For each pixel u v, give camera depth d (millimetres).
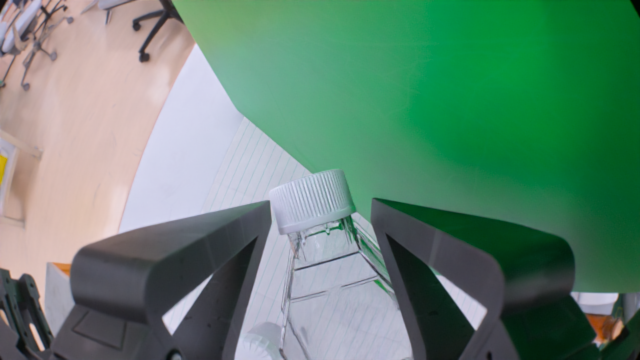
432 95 62
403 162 104
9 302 66
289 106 149
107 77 1241
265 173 263
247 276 85
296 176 262
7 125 1278
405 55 58
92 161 1129
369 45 64
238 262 87
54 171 1133
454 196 93
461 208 96
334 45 74
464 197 88
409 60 58
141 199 263
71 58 1326
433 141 78
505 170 61
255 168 265
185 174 267
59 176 1124
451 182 88
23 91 1335
